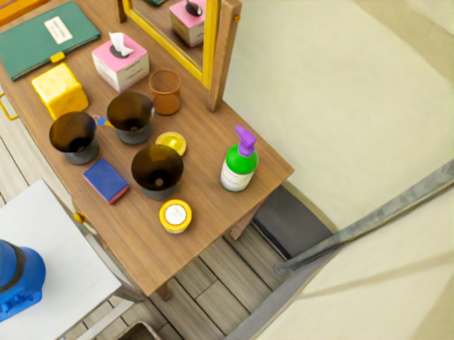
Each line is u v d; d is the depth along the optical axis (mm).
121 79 858
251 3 693
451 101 477
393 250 558
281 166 863
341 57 605
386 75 552
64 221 838
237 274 1462
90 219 743
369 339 363
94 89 897
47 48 920
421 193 582
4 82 875
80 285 775
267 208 1298
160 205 779
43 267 770
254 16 714
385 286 465
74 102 817
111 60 836
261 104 904
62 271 783
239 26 771
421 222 542
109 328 1294
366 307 455
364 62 572
